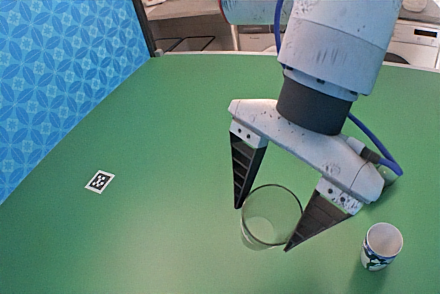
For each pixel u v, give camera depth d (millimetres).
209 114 786
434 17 1057
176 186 611
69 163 763
